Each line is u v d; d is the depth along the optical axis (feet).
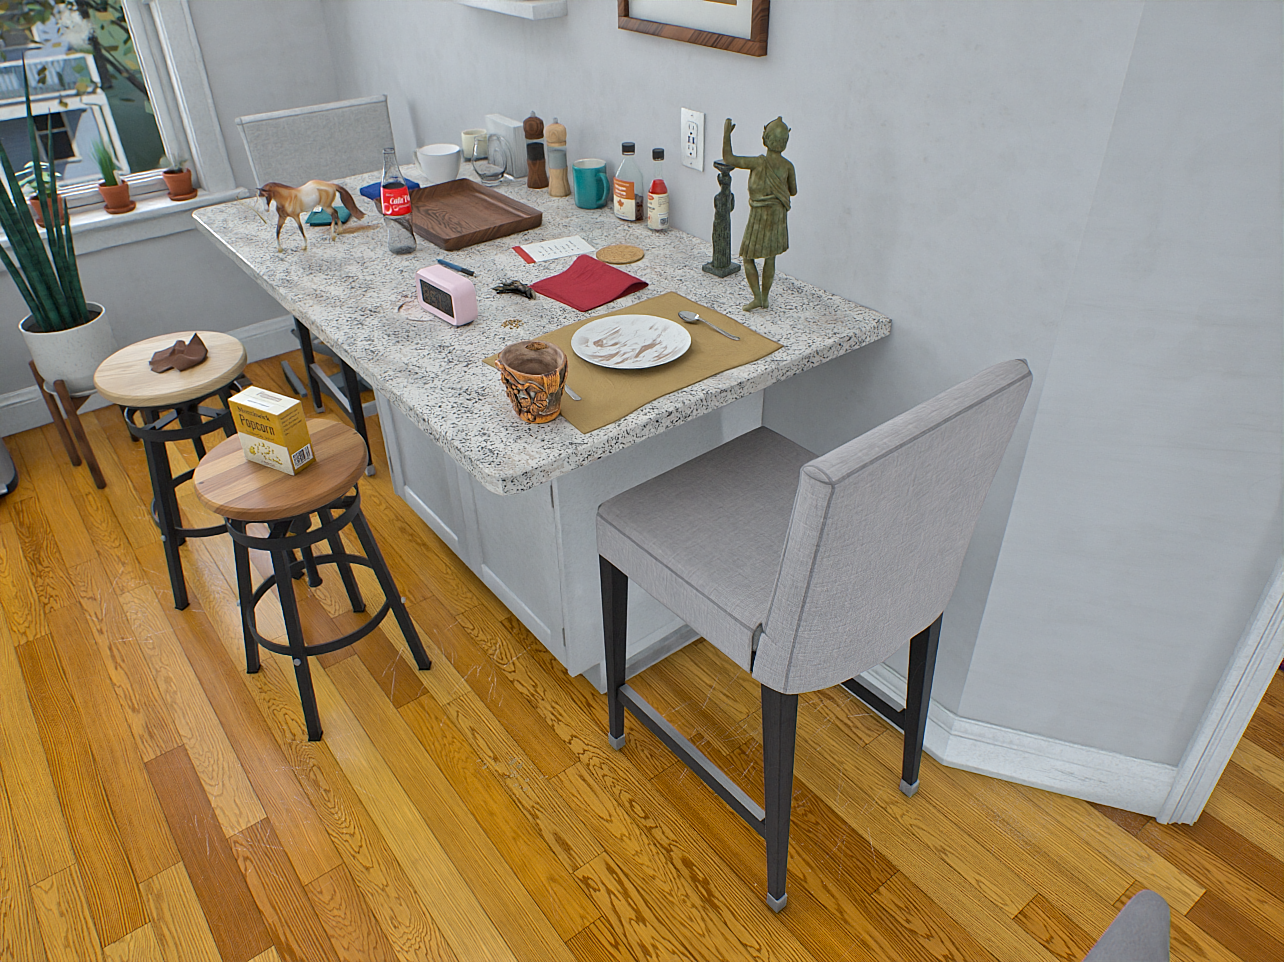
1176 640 5.333
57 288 8.586
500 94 7.999
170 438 7.187
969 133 4.598
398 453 8.161
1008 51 4.292
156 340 7.620
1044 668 5.748
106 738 6.772
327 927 5.555
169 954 5.440
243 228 6.902
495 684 7.124
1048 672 5.755
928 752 6.488
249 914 5.633
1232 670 5.230
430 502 7.973
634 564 5.245
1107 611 5.378
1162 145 4.020
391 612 7.816
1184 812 5.942
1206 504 4.833
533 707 6.928
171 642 7.577
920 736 5.923
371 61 9.839
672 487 5.507
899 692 6.510
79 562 8.453
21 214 8.494
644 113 6.546
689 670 7.201
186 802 6.303
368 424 10.351
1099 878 5.708
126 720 6.908
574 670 6.674
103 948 5.478
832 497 3.734
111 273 10.268
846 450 3.831
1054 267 4.493
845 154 5.259
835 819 6.088
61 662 7.416
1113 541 5.123
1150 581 5.182
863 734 6.655
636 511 5.314
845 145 5.236
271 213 7.170
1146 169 4.090
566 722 6.803
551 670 7.232
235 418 6.011
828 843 5.944
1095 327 4.530
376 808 6.232
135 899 5.729
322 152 9.173
